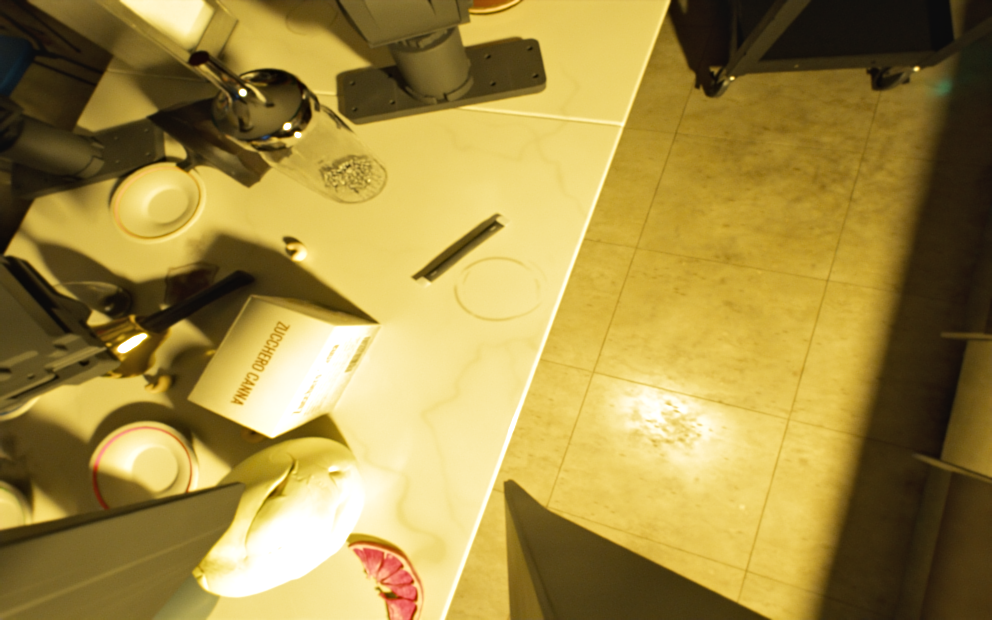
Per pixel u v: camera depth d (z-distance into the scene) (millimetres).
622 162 1225
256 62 371
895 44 961
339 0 189
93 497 296
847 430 986
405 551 263
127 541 59
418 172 317
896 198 1067
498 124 312
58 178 374
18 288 156
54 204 382
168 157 368
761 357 1052
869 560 929
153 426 299
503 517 1090
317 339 229
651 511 1029
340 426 288
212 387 236
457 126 319
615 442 1076
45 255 372
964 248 1016
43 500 321
